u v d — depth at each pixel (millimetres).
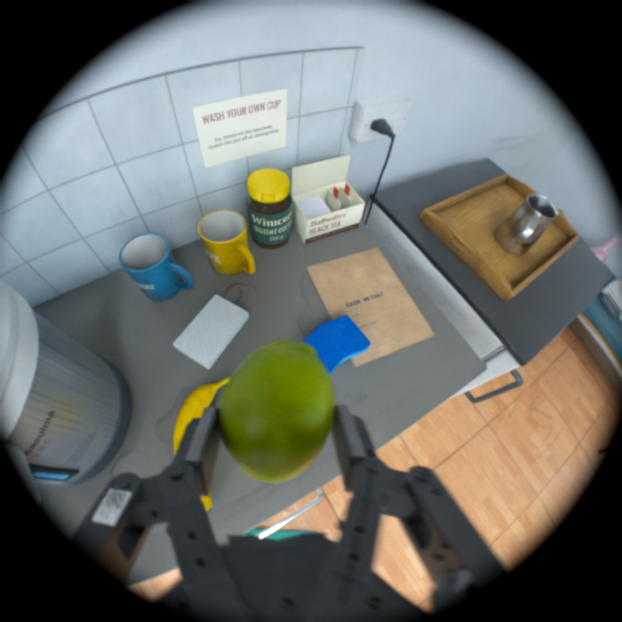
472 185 728
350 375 458
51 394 245
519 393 1343
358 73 445
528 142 972
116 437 359
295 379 126
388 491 104
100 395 330
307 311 510
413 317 515
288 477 128
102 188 389
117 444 364
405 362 476
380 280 550
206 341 447
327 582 64
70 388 275
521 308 542
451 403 1300
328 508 1063
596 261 638
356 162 639
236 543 80
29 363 217
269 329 487
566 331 1546
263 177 475
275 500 366
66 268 455
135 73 304
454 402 1303
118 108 319
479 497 1104
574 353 1477
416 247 621
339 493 1093
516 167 1100
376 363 472
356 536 78
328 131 518
